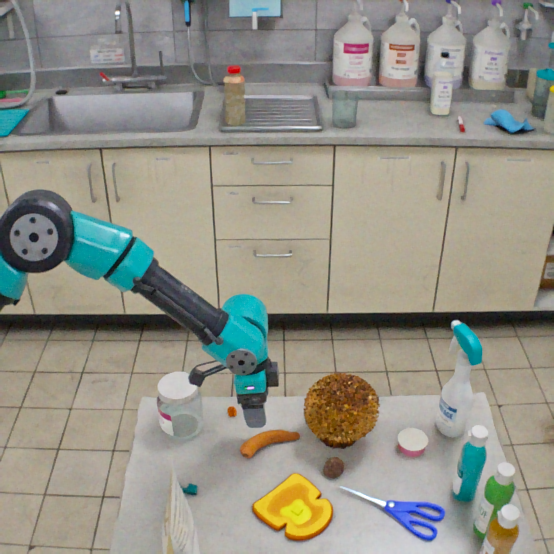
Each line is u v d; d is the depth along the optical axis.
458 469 1.160
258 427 1.217
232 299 1.154
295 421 1.366
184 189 2.483
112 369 2.683
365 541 1.125
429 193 2.503
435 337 2.853
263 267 2.679
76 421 2.440
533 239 2.618
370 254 2.650
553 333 2.867
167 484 1.229
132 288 1.004
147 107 2.787
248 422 1.211
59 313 2.795
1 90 2.775
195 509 1.182
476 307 2.802
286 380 2.636
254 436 1.300
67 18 2.686
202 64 2.794
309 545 1.120
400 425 1.354
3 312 2.790
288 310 2.798
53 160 2.406
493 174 2.459
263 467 1.265
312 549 1.113
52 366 2.692
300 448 1.305
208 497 1.205
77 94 2.764
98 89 2.818
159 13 2.688
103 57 2.782
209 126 2.433
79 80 2.818
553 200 2.520
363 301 2.777
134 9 2.676
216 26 2.725
